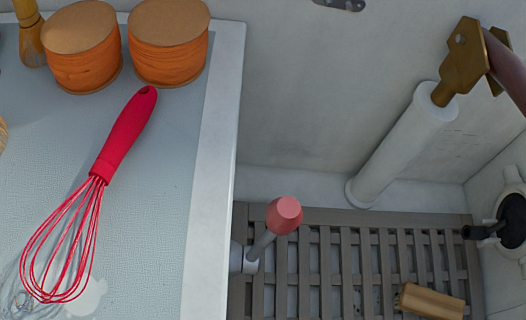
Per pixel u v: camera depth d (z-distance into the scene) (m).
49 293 0.271
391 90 0.616
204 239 0.343
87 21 0.365
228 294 0.663
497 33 0.439
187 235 0.342
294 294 0.715
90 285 0.298
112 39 0.371
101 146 0.370
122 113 0.363
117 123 0.355
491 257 0.750
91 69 0.370
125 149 0.349
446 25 0.483
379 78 0.592
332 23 0.501
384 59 0.555
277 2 0.473
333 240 0.759
